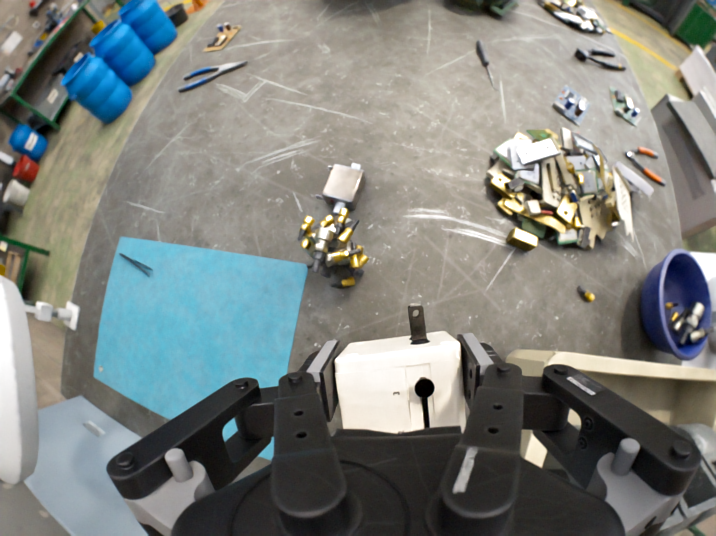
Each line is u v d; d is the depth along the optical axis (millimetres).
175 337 400
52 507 161
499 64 427
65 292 1515
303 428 60
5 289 113
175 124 483
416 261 381
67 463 241
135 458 51
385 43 461
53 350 1070
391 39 462
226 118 465
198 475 57
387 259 386
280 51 487
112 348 413
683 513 96
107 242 455
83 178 1690
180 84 511
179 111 490
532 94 409
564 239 343
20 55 1193
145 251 434
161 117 496
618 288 339
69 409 350
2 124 1419
